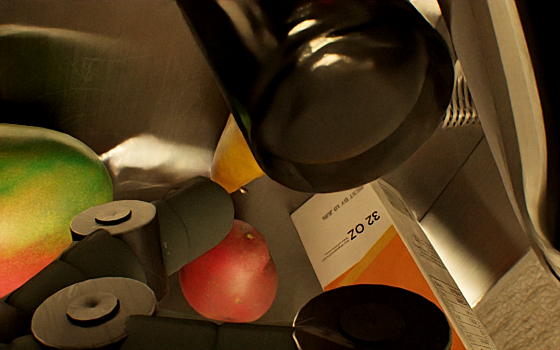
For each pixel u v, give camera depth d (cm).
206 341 5.1
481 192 39.9
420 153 38.8
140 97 26.4
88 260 7.1
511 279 40.2
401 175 40.0
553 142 8.3
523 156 6.5
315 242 35.9
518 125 6.7
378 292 5.8
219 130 30.1
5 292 21.4
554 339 35.9
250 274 31.9
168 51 25.0
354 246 33.6
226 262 31.3
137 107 26.8
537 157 6.5
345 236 34.4
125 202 9.1
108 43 23.5
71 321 5.5
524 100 6.8
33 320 5.5
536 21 11.0
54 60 23.0
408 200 43.1
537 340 37.3
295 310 51.2
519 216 8.8
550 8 16.5
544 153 6.6
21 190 19.3
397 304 5.5
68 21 21.9
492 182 38.9
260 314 34.3
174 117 28.2
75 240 8.0
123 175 30.0
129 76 25.3
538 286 37.7
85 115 26.0
